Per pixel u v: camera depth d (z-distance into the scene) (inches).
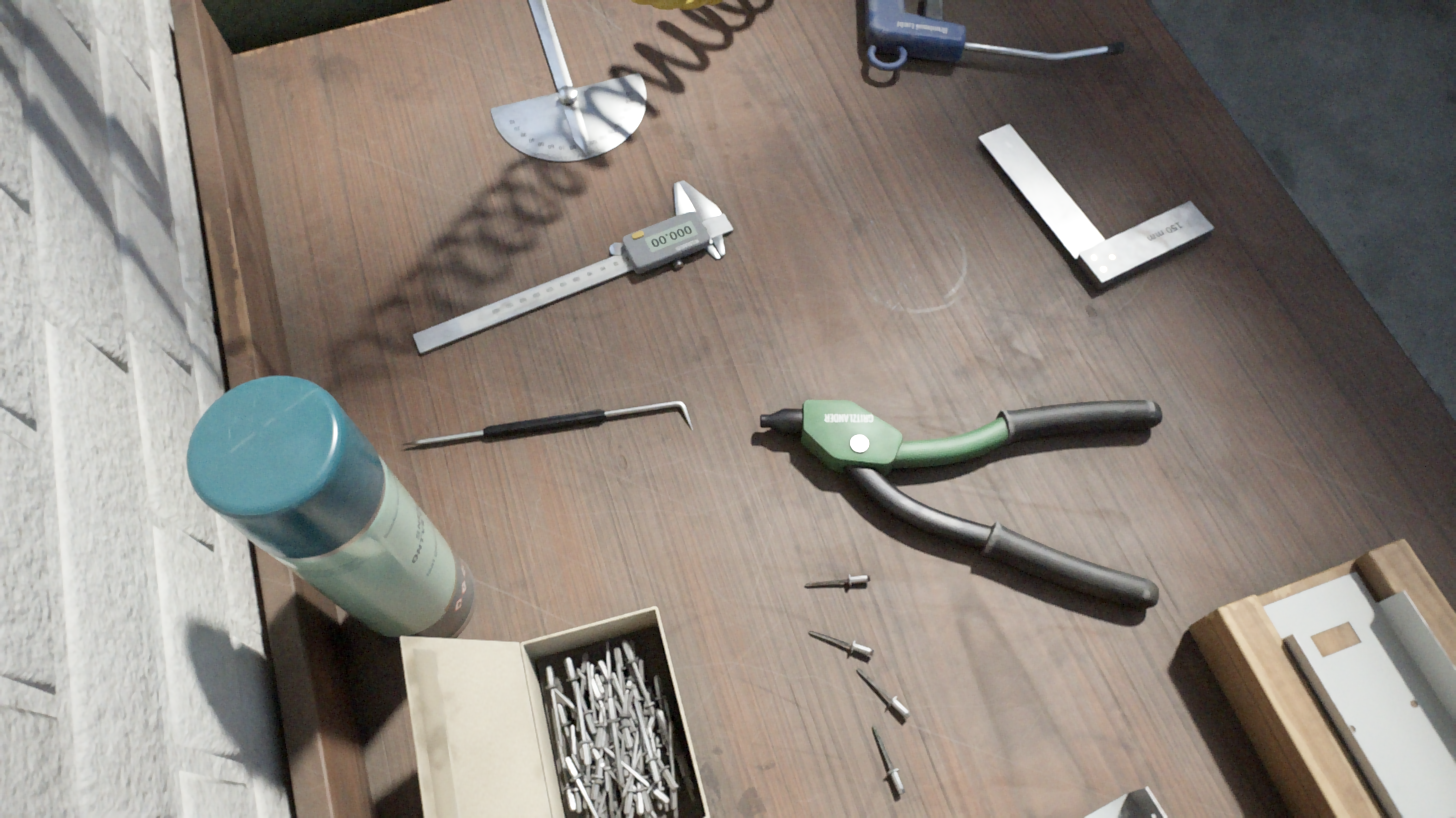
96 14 24.65
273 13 33.42
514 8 33.20
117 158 22.81
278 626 21.63
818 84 31.71
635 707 22.93
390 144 30.78
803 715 23.44
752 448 26.36
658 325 27.97
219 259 25.69
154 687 16.93
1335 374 27.20
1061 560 24.07
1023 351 27.55
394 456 26.32
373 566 19.03
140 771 15.64
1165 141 30.65
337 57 32.31
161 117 27.09
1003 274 28.63
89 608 15.65
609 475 26.05
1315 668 22.65
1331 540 25.19
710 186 30.02
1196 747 23.09
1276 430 26.49
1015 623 24.34
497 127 30.96
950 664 23.93
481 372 27.37
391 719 23.46
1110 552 25.09
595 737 22.28
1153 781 22.78
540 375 27.32
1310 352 27.49
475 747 19.88
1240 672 22.52
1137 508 25.58
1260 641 22.31
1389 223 72.29
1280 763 22.11
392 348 27.71
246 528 16.33
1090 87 31.59
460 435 26.32
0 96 18.05
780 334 27.83
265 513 15.87
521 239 29.24
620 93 31.52
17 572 14.09
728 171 30.26
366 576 19.17
